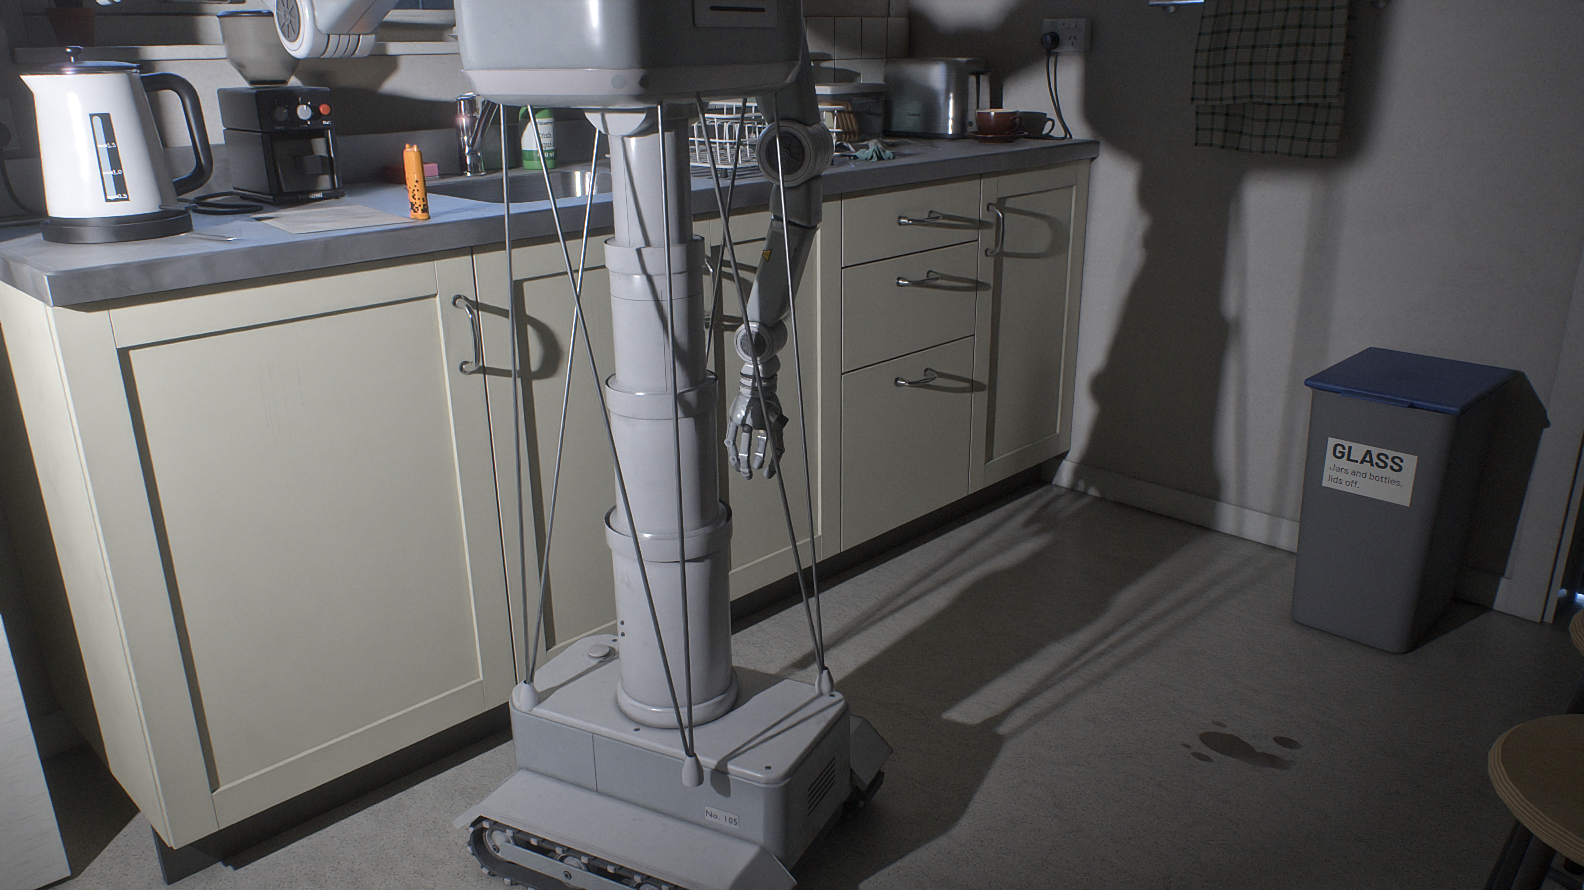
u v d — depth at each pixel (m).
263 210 1.783
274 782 1.662
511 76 1.231
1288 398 2.626
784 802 1.512
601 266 1.873
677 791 1.572
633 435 1.484
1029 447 2.927
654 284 1.421
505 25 1.212
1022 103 2.920
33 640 1.924
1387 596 2.219
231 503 1.535
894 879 1.663
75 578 1.588
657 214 1.404
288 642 1.637
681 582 1.410
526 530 1.877
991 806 1.819
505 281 1.744
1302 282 2.540
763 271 1.713
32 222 1.672
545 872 1.624
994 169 2.519
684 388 1.477
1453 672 2.181
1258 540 2.750
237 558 1.557
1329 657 2.240
